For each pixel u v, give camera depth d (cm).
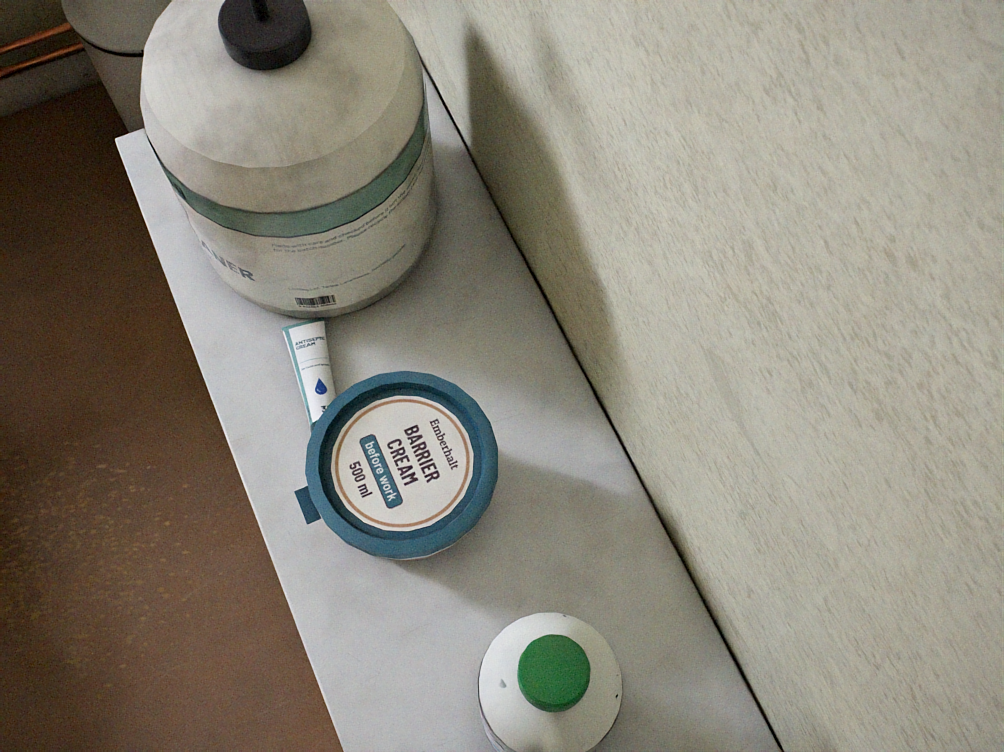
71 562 173.4
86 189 200.1
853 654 49.9
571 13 51.8
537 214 72.3
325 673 68.7
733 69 38.8
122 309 190.5
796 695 60.3
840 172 34.8
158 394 184.3
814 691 57.1
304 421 75.2
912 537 39.9
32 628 169.5
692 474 62.4
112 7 167.7
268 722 163.7
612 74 49.9
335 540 71.9
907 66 29.5
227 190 63.6
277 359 77.0
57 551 174.1
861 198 34.2
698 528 65.6
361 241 69.9
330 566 71.3
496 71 68.1
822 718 57.6
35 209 198.6
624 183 54.1
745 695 67.8
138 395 184.3
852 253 36.0
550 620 55.4
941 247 31.2
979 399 32.4
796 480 48.2
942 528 37.6
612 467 73.6
